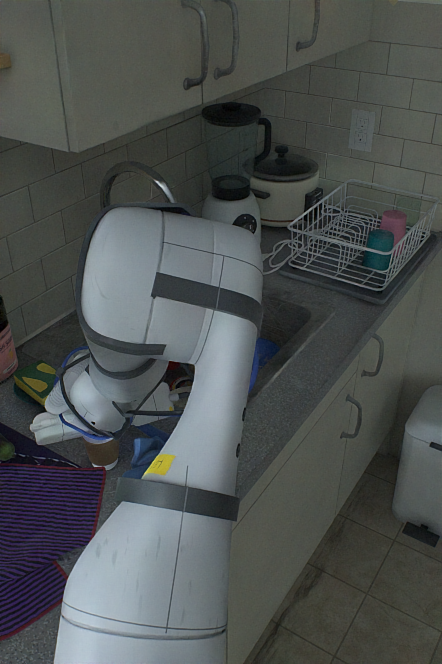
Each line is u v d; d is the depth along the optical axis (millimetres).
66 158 1316
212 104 1702
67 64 841
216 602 330
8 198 1220
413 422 1878
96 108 910
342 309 1475
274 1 1221
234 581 1283
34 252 1322
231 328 360
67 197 1354
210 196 1662
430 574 1917
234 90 1200
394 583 1893
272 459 1122
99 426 665
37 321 1393
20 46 870
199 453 345
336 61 1751
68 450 1099
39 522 964
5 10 853
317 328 1402
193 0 1016
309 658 1704
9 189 1216
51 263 1374
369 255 1560
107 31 881
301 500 1523
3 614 834
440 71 1613
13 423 1156
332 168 1915
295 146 1950
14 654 795
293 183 1747
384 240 1526
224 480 343
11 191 1223
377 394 1875
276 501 1355
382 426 2093
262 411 1181
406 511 2042
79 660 310
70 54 839
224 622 339
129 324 358
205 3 1045
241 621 1415
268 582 1503
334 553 1984
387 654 1710
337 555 1978
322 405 1423
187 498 328
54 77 862
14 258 1281
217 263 361
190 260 357
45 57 854
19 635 817
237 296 358
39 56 859
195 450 347
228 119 1495
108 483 1035
